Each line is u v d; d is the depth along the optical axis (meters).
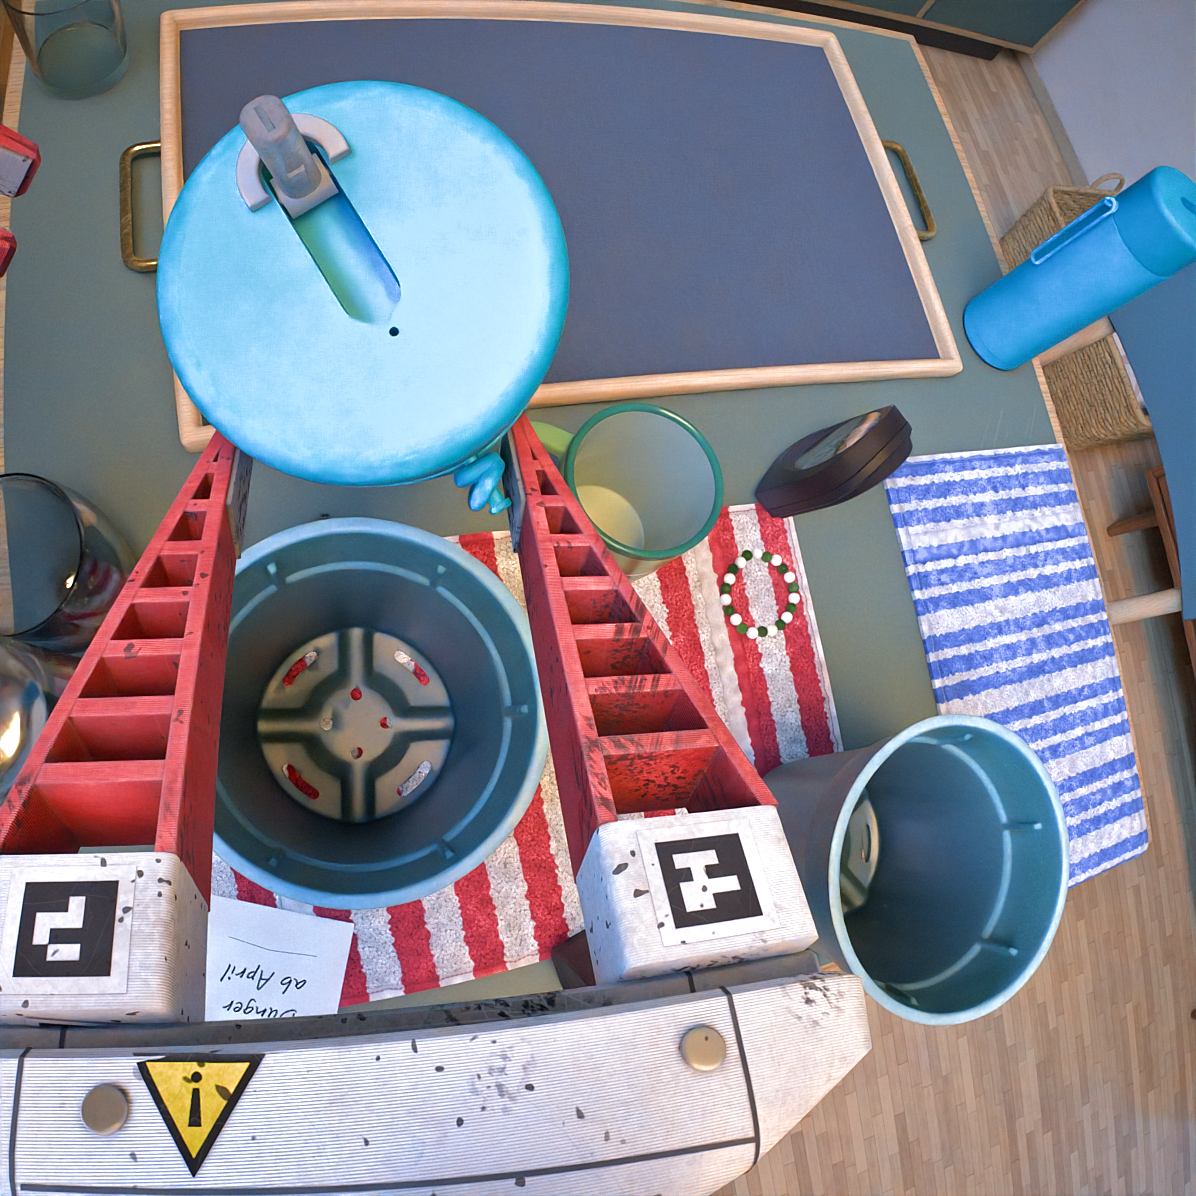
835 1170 1.257
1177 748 1.638
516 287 0.135
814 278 0.638
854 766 0.422
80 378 0.472
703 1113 0.091
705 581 0.565
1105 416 1.514
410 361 0.135
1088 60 1.730
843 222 0.659
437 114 0.128
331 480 0.139
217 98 0.522
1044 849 0.437
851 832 0.563
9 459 0.452
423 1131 0.085
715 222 0.620
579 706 0.136
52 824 0.115
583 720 0.134
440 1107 0.087
